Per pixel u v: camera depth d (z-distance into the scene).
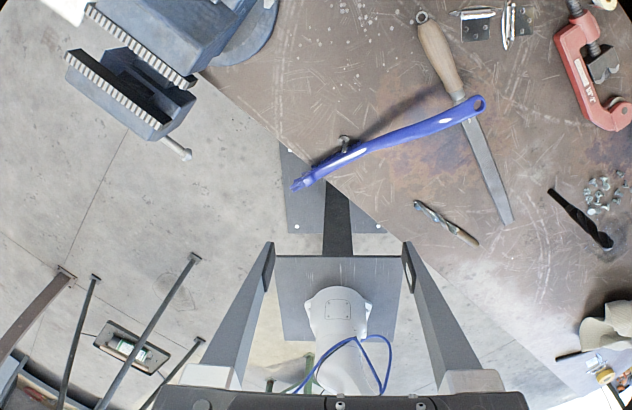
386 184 0.505
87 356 2.463
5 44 1.204
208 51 0.300
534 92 0.415
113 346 1.521
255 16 0.374
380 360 2.166
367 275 0.820
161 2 0.271
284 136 0.475
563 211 0.508
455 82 0.397
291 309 0.905
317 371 0.686
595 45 0.354
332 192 1.357
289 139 0.477
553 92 0.412
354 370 0.659
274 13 0.379
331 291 0.837
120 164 1.503
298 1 0.381
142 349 1.579
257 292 0.170
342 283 0.840
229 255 1.755
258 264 0.186
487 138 0.455
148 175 1.525
